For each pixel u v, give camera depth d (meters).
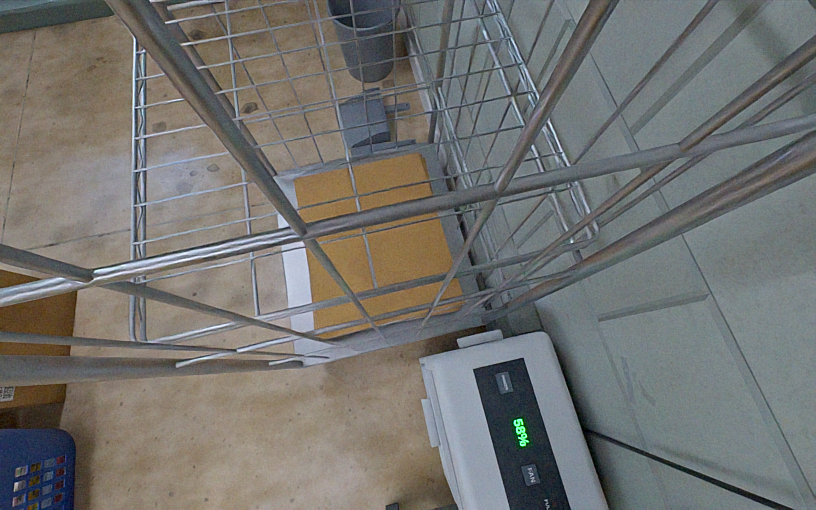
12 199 1.292
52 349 1.058
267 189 0.100
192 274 1.194
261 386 1.078
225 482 0.997
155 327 1.138
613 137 0.416
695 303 0.351
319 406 1.058
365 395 1.067
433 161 1.134
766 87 0.113
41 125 1.396
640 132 0.376
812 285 0.252
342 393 1.069
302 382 1.080
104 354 1.112
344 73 1.465
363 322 0.423
